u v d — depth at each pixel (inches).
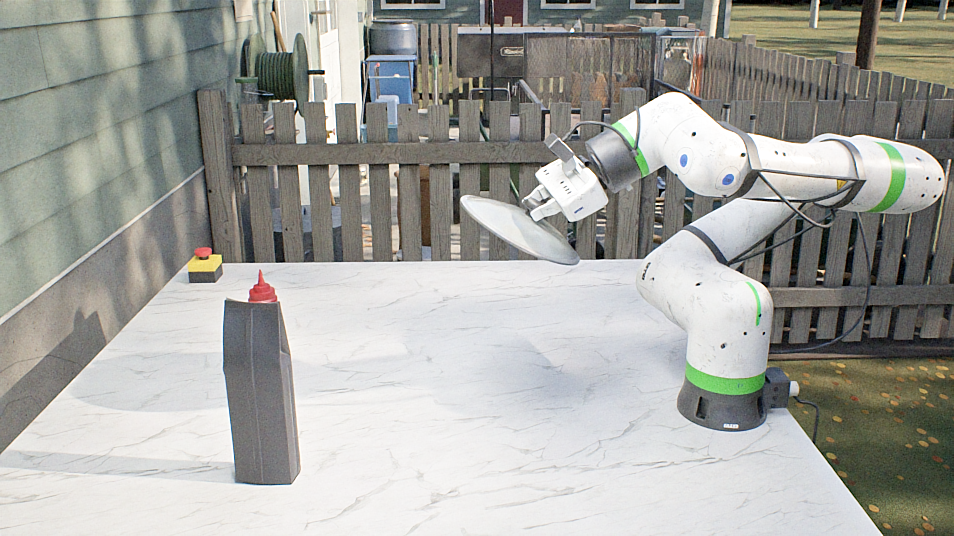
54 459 50.69
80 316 85.29
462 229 139.37
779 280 145.14
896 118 174.57
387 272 84.01
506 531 44.16
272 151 132.11
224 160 128.64
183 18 120.66
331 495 47.27
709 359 53.47
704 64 306.18
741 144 49.13
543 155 134.46
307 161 132.90
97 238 89.74
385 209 137.62
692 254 58.77
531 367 63.17
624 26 396.38
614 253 137.96
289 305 75.36
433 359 64.52
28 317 74.65
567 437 53.38
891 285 146.20
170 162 114.21
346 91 353.41
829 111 135.98
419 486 48.15
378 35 373.56
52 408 56.85
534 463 50.48
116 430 54.08
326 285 80.38
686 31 305.57
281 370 45.88
